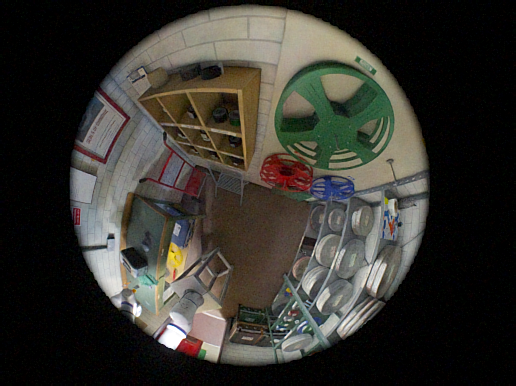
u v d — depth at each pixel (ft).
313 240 4.308
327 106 0.594
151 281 1.632
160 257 2.022
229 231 4.918
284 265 4.495
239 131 1.173
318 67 0.414
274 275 4.370
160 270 2.065
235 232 4.910
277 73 0.702
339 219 3.281
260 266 4.508
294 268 3.877
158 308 1.540
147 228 2.115
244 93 0.674
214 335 2.886
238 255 4.646
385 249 0.930
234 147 1.785
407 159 0.506
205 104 0.989
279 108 0.801
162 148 3.085
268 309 3.767
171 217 2.479
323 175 2.231
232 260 4.580
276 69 0.697
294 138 1.063
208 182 5.456
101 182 1.135
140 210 2.221
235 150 1.777
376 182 1.394
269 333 2.036
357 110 0.537
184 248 3.933
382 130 0.496
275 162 2.160
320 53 0.354
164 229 2.162
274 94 0.961
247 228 4.957
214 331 3.050
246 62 0.688
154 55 0.437
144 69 0.554
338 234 3.289
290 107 1.057
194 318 3.339
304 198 3.854
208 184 5.432
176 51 0.492
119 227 1.765
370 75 0.251
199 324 3.184
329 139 0.867
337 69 0.307
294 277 3.925
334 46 0.233
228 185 4.648
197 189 5.355
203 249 4.679
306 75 0.453
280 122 1.074
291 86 0.577
